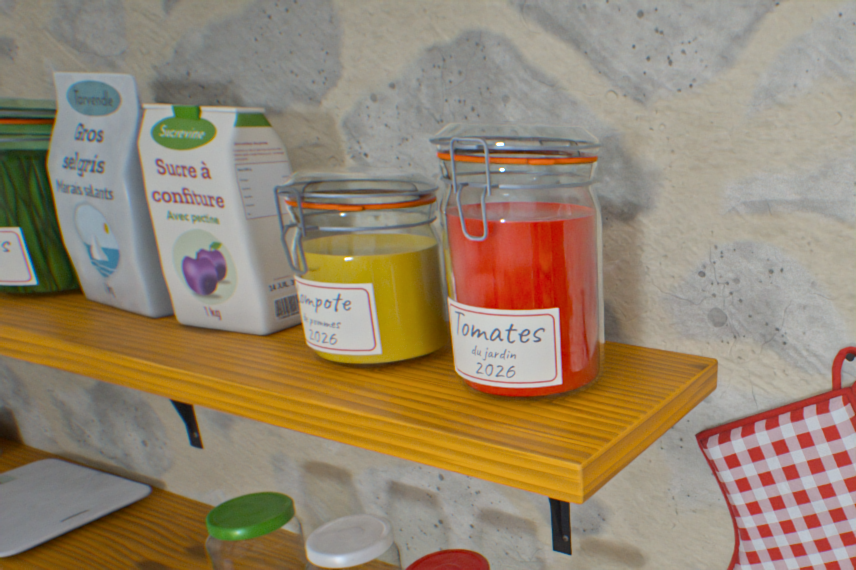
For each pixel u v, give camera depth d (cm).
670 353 59.1
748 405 58.8
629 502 66.9
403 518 80.0
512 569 76.0
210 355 54.7
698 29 50.5
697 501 63.9
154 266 61.5
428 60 59.6
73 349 56.2
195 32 68.3
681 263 56.9
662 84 52.8
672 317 58.8
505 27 56.0
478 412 46.6
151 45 71.0
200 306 59.4
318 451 81.8
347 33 61.8
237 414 50.9
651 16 51.5
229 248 57.0
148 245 60.6
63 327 59.7
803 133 50.1
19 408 104.8
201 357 54.3
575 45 54.3
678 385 52.4
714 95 51.6
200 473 92.4
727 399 59.4
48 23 75.6
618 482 66.6
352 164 66.3
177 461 93.5
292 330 61.2
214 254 57.7
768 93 50.1
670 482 64.4
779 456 56.5
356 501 82.2
